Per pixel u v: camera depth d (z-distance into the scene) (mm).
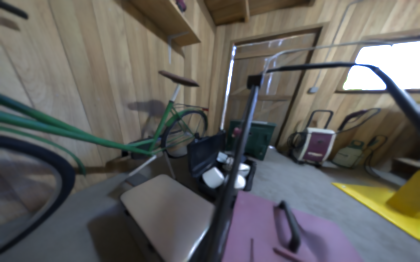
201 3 1093
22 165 423
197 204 348
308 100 1280
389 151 1090
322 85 1194
